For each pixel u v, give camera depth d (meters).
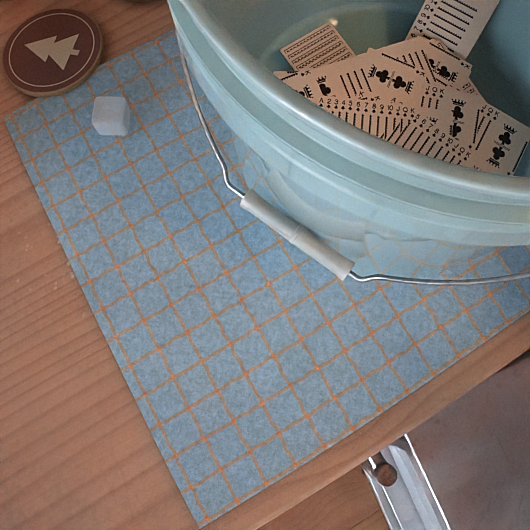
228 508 0.401
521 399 0.573
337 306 0.446
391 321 0.442
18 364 0.440
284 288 0.452
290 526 1.209
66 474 0.414
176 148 0.490
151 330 0.442
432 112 0.452
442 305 0.445
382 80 0.457
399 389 0.426
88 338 0.446
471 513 0.540
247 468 0.410
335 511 1.217
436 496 0.546
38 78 0.506
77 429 0.424
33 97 0.514
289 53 0.486
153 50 0.523
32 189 0.486
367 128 0.447
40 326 0.449
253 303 0.449
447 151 0.447
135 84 0.512
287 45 0.488
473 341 0.436
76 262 0.460
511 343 0.438
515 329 0.442
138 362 0.434
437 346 0.435
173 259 0.459
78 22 0.527
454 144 0.448
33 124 0.500
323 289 0.450
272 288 0.452
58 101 0.507
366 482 1.235
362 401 0.424
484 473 0.551
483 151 0.451
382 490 1.105
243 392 0.428
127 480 0.412
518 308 0.443
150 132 0.495
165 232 0.467
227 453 0.414
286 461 0.411
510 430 0.564
